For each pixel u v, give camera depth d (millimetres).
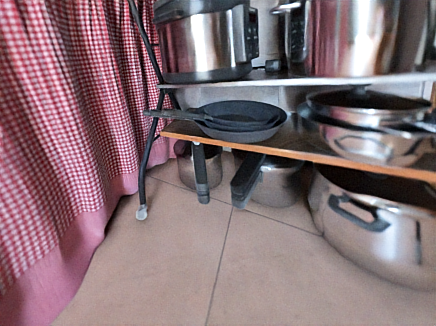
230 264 396
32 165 351
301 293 335
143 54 686
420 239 290
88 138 436
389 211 305
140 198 521
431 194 307
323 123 378
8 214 316
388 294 318
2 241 311
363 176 360
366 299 316
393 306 304
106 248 471
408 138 285
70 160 420
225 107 624
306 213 485
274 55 634
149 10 685
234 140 442
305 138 417
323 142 367
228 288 357
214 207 545
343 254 376
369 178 353
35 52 346
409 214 289
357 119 326
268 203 514
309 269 368
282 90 648
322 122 380
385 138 296
